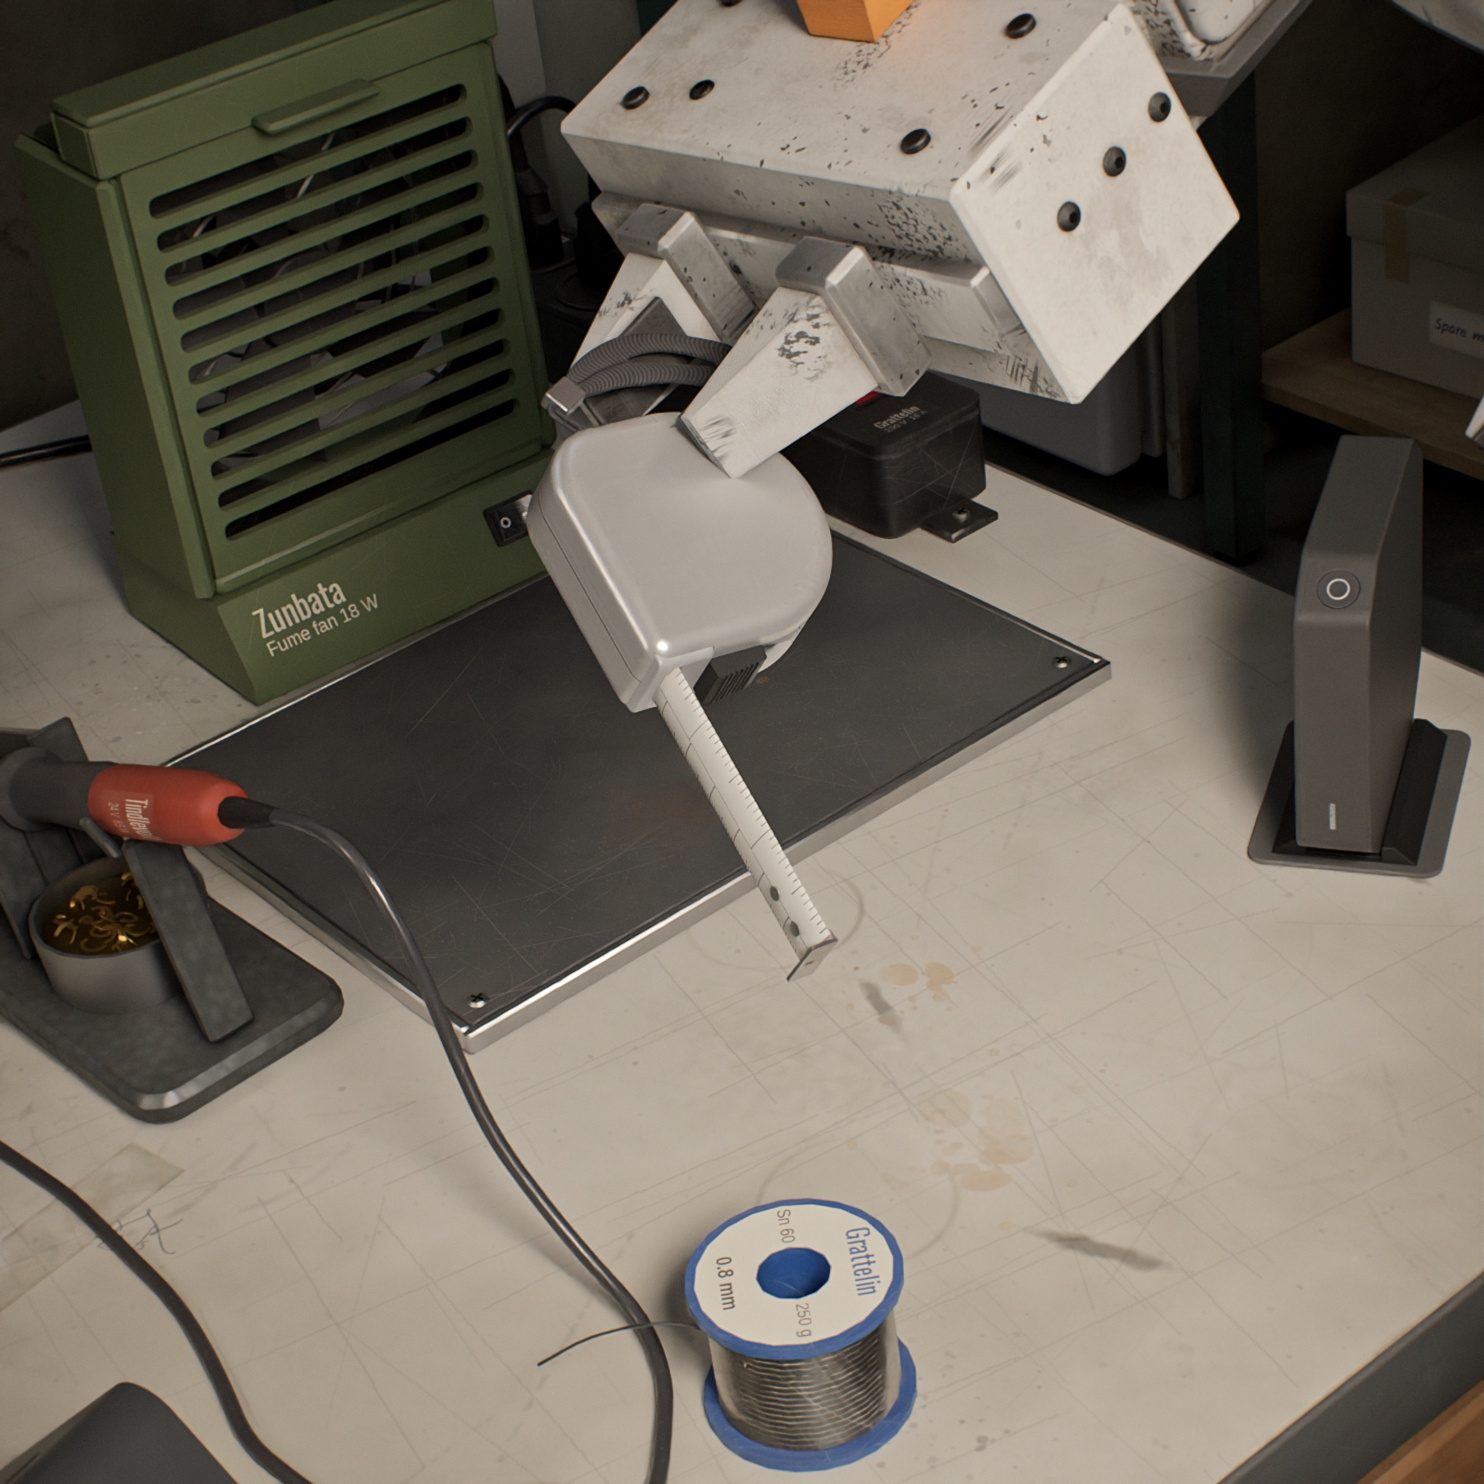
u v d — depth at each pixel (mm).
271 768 1018
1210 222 609
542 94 1310
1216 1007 867
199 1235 835
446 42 1025
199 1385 786
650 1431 754
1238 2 626
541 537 604
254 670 1057
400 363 1112
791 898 570
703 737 582
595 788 985
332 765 1015
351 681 1059
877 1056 866
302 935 949
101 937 902
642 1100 862
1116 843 940
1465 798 939
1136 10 631
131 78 982
